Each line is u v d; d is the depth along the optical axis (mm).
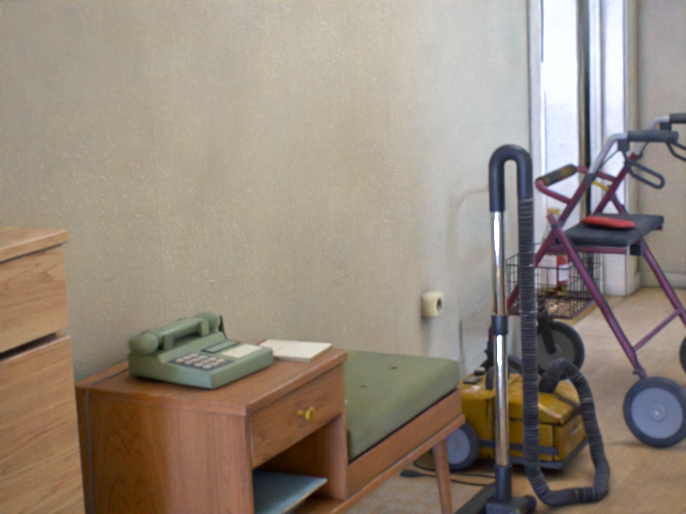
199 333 2717
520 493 3712
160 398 2534
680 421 3965
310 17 3413
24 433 2168
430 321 4117
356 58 3632
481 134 4384
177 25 2928
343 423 2797
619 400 4448
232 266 3160
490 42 4411
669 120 4339
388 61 3794
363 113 3681
